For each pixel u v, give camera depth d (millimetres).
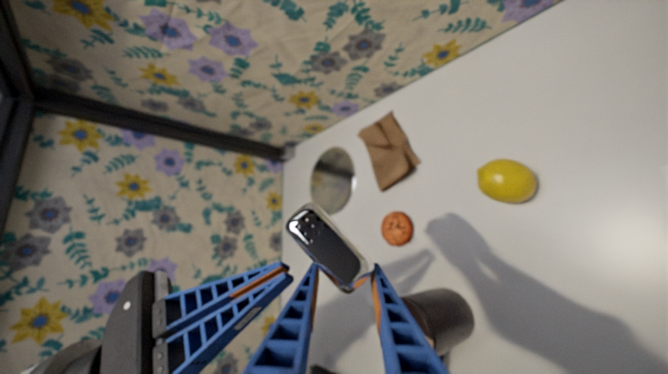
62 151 549
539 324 338
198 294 213
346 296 598
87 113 557
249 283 206
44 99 518
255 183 822
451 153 457
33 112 522
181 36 409
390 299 165
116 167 603
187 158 706
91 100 566
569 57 352
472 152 431
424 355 123
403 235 484
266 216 824
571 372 310
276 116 664
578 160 331
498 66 418
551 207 345
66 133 559
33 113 522
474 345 390
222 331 192
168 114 640
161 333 205
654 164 284
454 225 436
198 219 694
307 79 521
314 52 450
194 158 718
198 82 522
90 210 559
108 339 207
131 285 229
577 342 310
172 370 190
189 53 445
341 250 171
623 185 299
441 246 448
